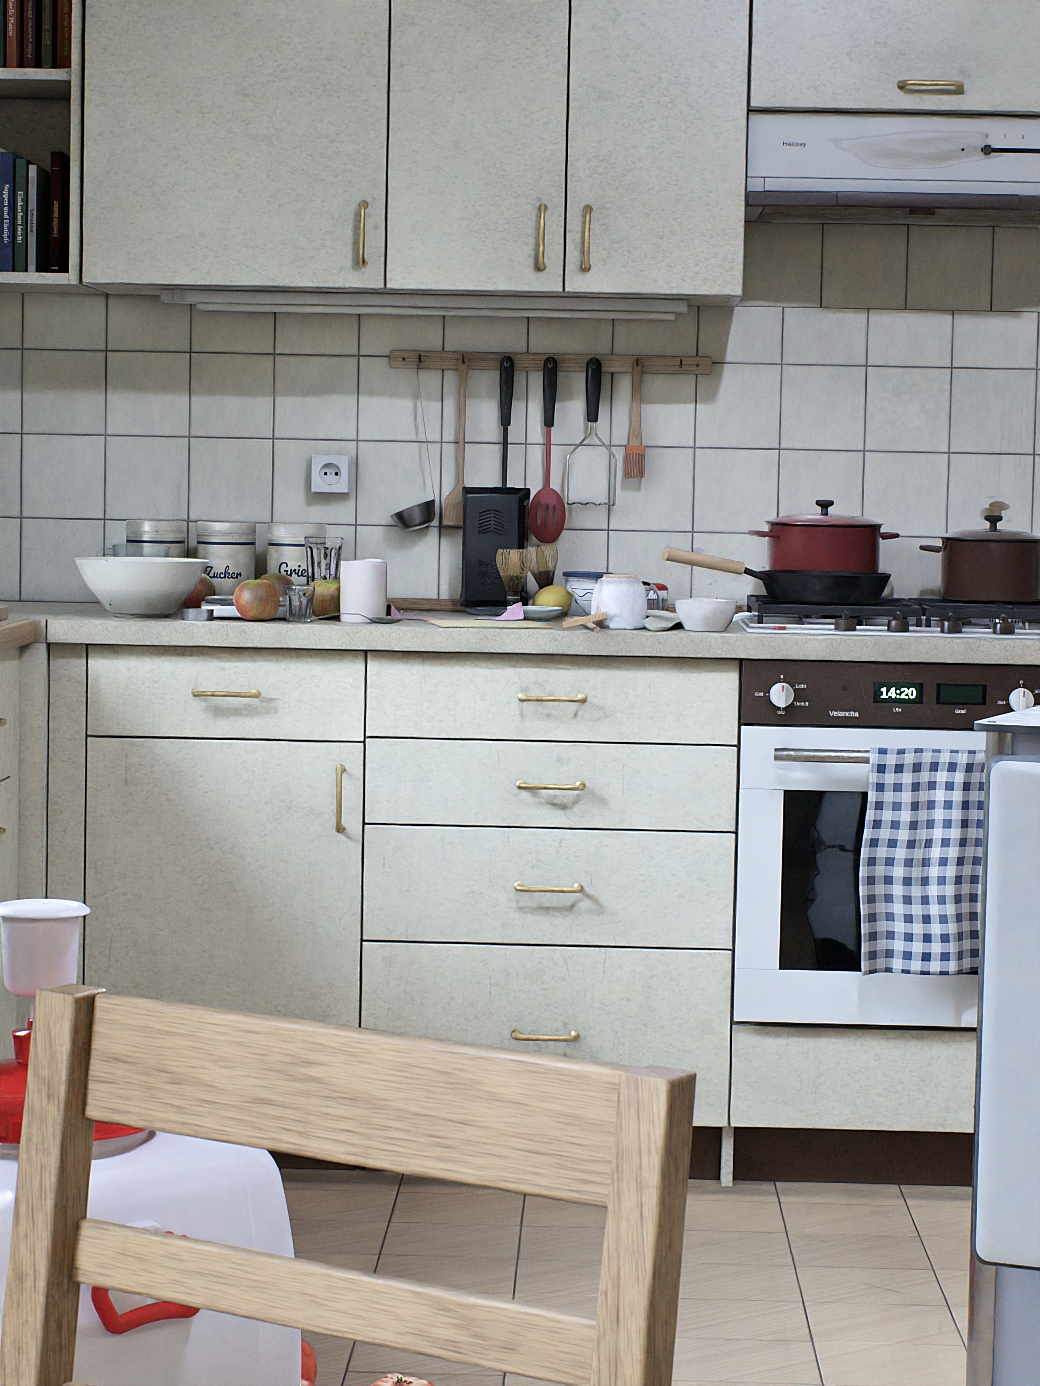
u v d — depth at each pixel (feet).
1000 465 18.474
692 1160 17.090
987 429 18.462
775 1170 17.088
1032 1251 11.697
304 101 17.386
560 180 17.378
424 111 17.372
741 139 17.336
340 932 16.840
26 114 18.489
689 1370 13.453
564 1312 5.191
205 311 18.537
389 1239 15.629
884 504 18.508
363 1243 15.536
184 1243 5.617
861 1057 16.811
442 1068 5.332
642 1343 5.023
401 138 17.386
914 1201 16.693
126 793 16.819
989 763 11.677
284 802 16.800
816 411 18.481
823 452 18.497
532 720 16.734
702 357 18.437
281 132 17.401
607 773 16.742
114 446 18.607
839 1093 16.828
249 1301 5.528
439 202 17.404
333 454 18.575
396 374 18.533
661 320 18.469
